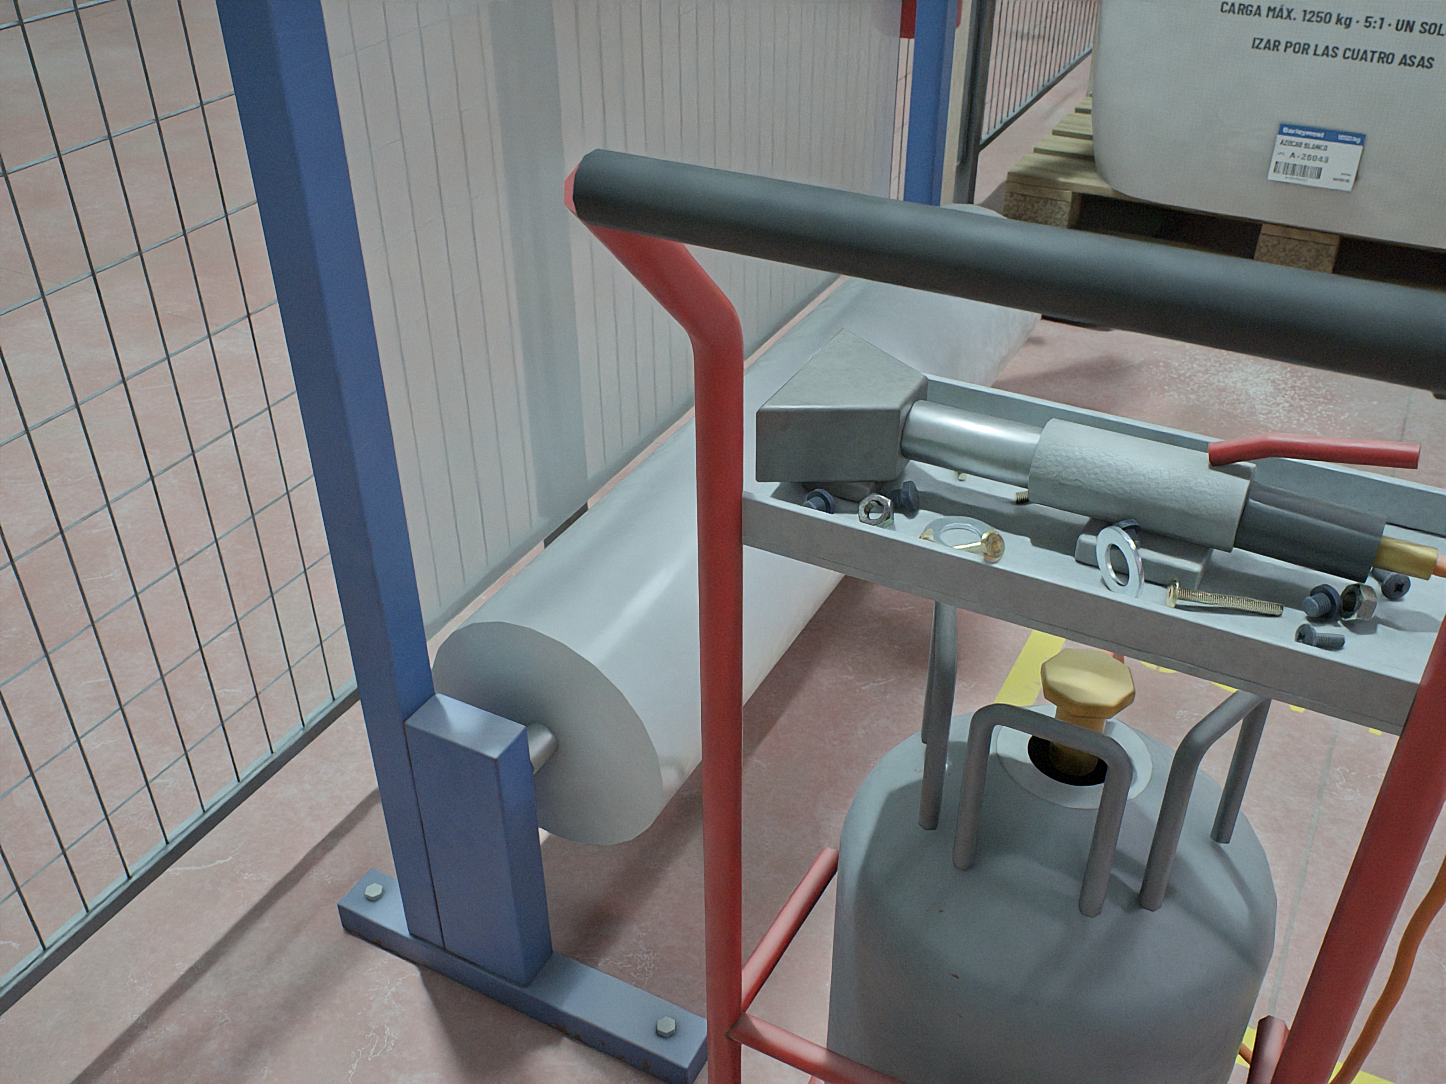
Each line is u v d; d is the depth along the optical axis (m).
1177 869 0.848
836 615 1.959
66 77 4.331
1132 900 0.833
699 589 0.715
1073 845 0.840
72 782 1.686
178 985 1.433
